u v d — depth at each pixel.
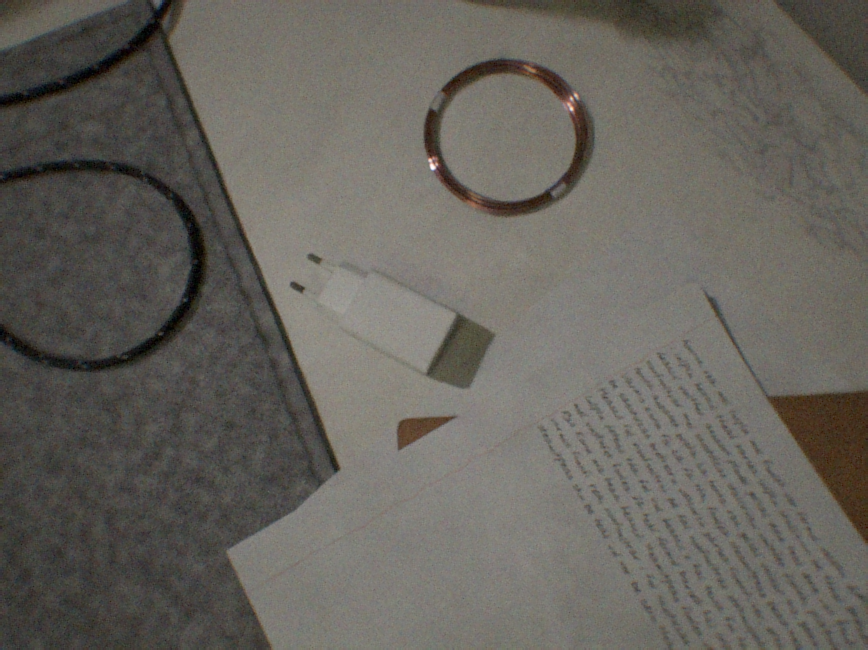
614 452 0.274
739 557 0.265
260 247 0.298
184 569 0.263
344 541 0.264
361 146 0.309
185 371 0.281
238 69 0.318
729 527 0.267
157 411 0.277
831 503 0.269
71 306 0.288
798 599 0.260
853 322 0.291
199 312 0.287
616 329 0.287
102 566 0.263
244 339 0.284
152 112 0.309
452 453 0.274
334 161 0.307
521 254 0.297
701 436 0.275
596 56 0.320
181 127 0.307
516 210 0.298
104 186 0.300
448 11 0.326
